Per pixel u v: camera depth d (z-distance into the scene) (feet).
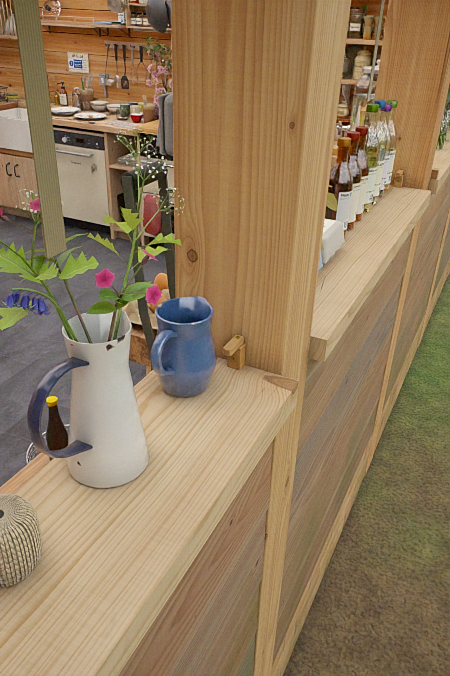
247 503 3.188
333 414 4.955
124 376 2.247
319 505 5.481
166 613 2.482
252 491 3.222
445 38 5.638
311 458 4.549
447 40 5.638
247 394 2.966
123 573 2.031
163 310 2.886
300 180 2.617
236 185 2.760
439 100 5.888
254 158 2.661
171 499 2.333
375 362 6.532
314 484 4.930
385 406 8.679
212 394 2.958
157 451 2.577
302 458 4.263
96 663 1.759
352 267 4.423
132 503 2.310
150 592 1.969
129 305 4.361
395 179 6.338
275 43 2.404
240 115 2.603
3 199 17.466
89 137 15.208
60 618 1.881
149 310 4.312
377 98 6.133
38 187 1.569
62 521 2.223
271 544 3.920
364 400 6.420
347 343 4.686
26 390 10.019
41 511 2.264
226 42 2.492
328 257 4.362
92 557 2.085
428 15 5.619
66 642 1.813
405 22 5.728
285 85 2.459
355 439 6.612
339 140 4.582
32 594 1.953
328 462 5.290
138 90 16.163
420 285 9.014
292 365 3.275
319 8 2.306
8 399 9.786
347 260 4.541
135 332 4.198
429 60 5.775
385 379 7.711
